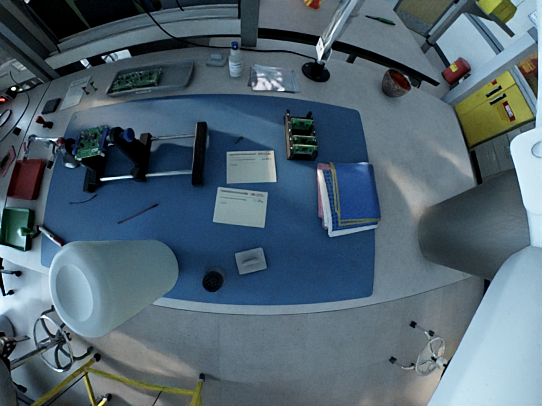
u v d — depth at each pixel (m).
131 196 0.352
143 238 0.339
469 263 0.232
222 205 0.363
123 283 0.140
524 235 0.127
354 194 0.366
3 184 0.314
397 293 0.359
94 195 0.341
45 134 0.358
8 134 0.344
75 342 0.879
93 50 0.356
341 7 0.222
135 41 0.376
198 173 0.345
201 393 0.925
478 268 0.212
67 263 0.115
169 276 0.246
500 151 1.079
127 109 0.387
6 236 0.287
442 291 1.185
